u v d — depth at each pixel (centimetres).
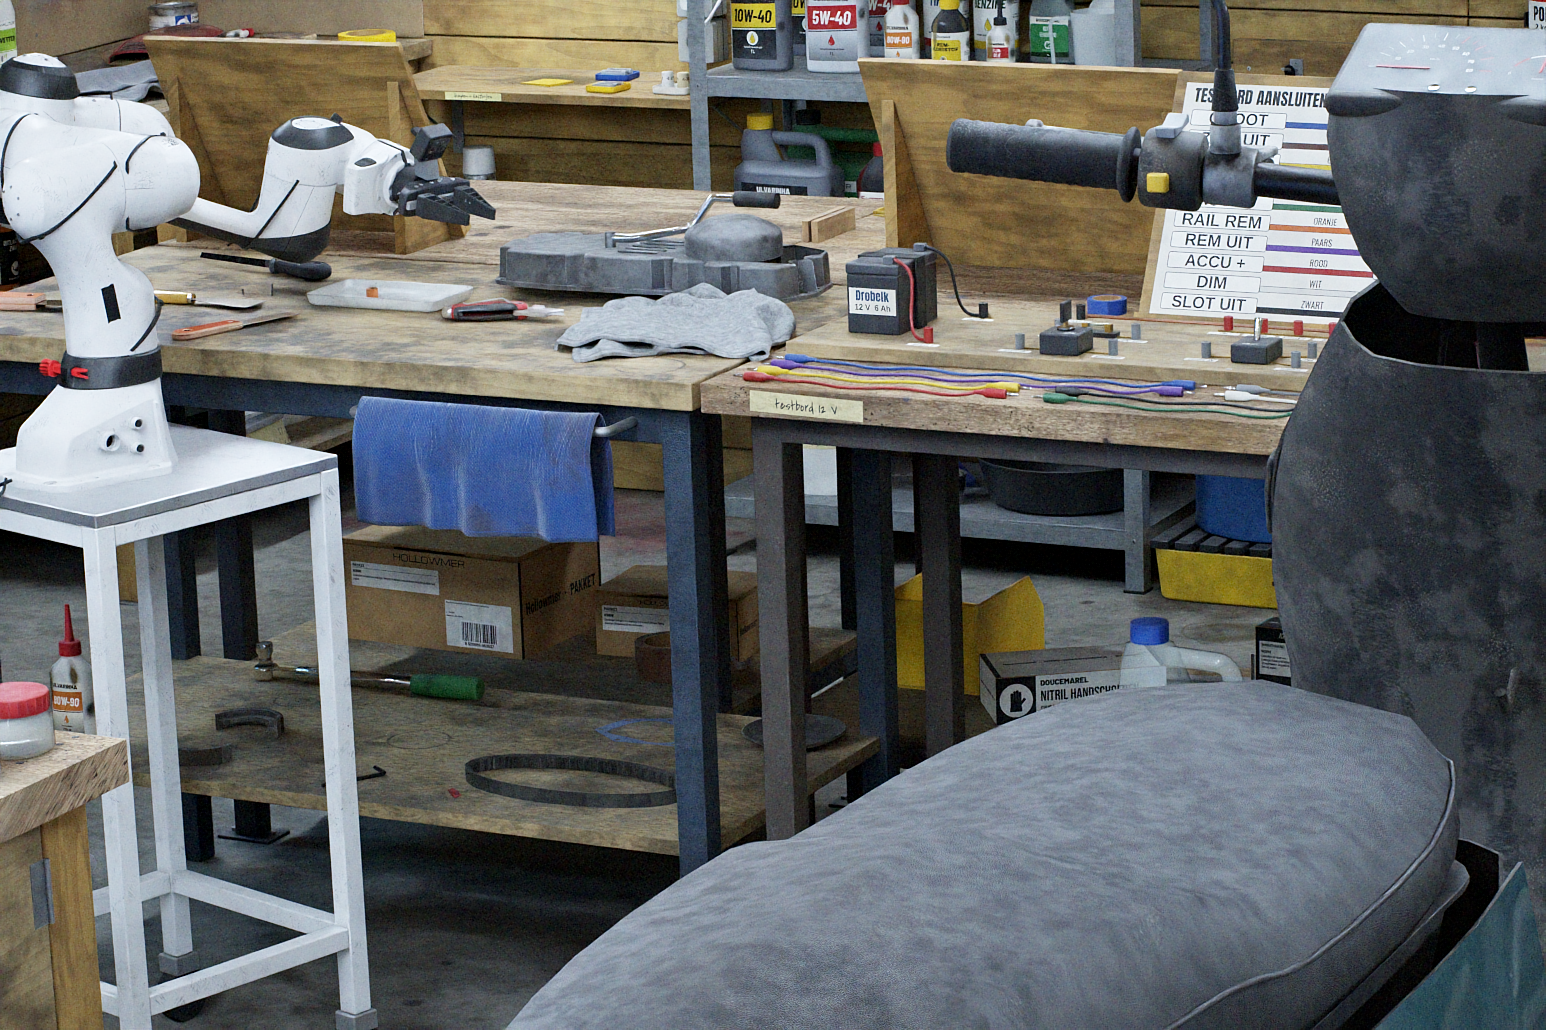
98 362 537.1
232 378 569.7
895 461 838.1
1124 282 587.1
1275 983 213.9
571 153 861.5
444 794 578.4
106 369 537.0
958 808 230.7
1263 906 217.8
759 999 193.9
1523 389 284.0
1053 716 249.8
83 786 402.3
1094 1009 202.0
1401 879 228.2
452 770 588.7
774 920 201.7
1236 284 552.6
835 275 598.6
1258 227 553.3
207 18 891.2
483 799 575.8
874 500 589.7
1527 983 243.8
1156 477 818.4
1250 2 792.7
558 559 658.7
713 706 551.3
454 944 614.2
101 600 522.4
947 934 202.4
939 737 589.6
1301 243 550.4
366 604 664.4
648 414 543.3
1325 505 297.7
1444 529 293.1
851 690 631.0
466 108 869.8
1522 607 293.8
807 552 819.3
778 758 547.3
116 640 524.8
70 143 543.6
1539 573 291.8
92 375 537.0
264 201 587.3
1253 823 228.0
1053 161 288.8
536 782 582.3
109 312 536.1
